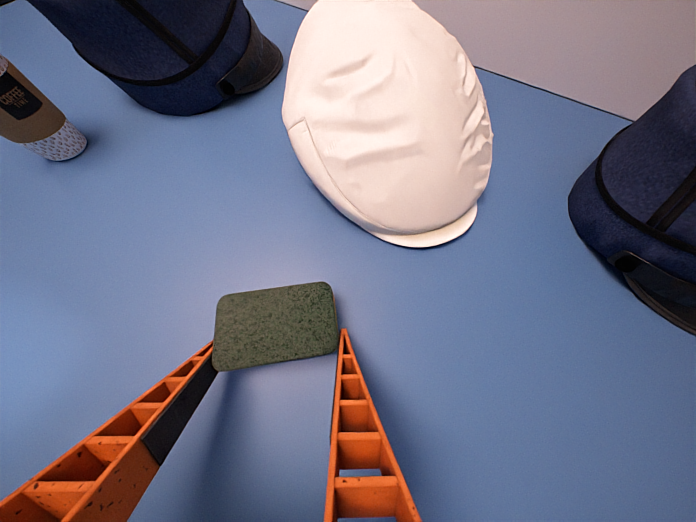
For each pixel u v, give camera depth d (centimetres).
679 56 23.8
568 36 26.4
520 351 17.4
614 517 13.7
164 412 10.2
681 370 17.4
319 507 13.3
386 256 20.1
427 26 17.1
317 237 20.5
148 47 19.9
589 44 26.1
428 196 17.9
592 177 20.7
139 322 16.9
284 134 25.5
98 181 21.8
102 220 20.2
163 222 20.4
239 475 13.7
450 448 14.8
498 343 17.5
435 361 16.8
